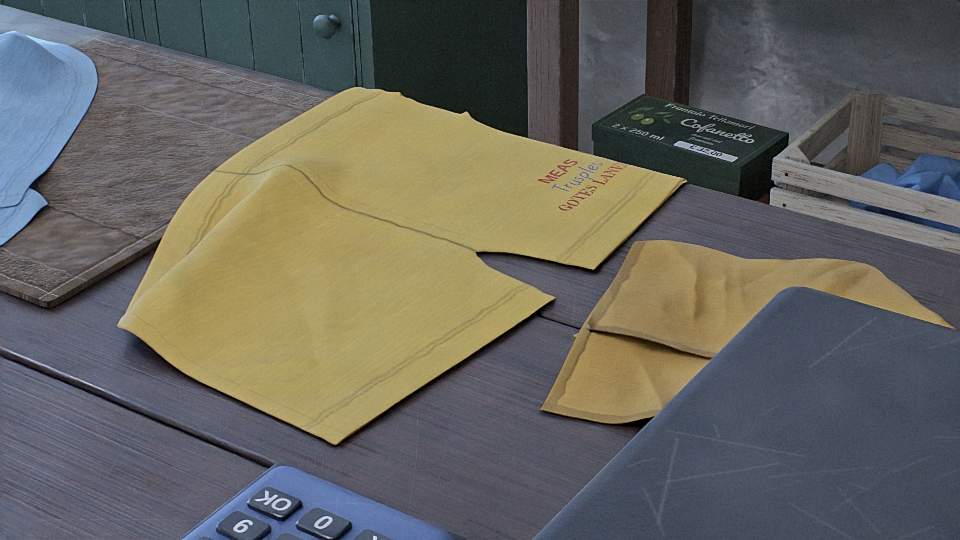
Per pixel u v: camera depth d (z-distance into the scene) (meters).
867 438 0.404
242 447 0.639
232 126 0.894
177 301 0.712
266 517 0.535
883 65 2.292
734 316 0.700
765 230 0.783
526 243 0.772
